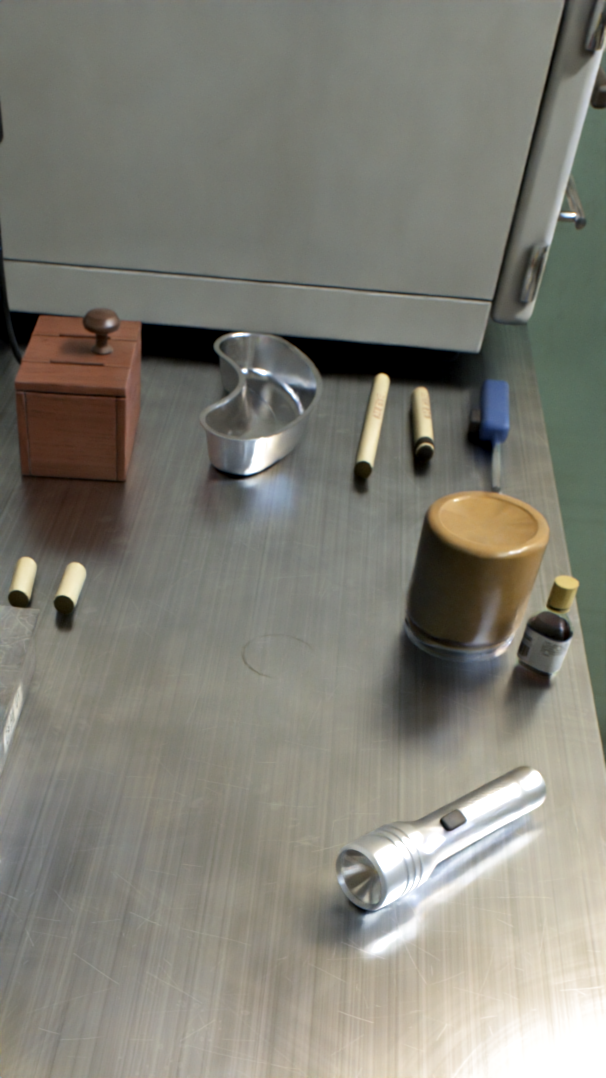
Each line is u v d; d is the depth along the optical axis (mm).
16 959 628
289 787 730
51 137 1059
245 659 821
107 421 949
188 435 1054
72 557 907
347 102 1003
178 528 942
